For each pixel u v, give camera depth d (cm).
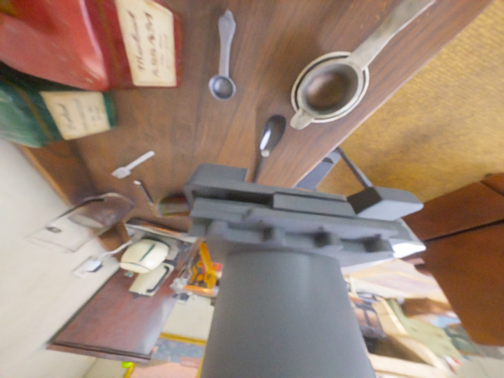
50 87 17.5
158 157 32.4
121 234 72.4
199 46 18.2
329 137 23.8
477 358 377.7
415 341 274.7
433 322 314.8
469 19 14.0
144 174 37.2
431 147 96.7
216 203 5.7
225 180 5.6
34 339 63.5
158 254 56.1
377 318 306.6
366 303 324.2
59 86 18.2
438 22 14.4
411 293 309.7
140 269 52.3
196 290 25.6
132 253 53.1
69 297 70.4
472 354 338.7
